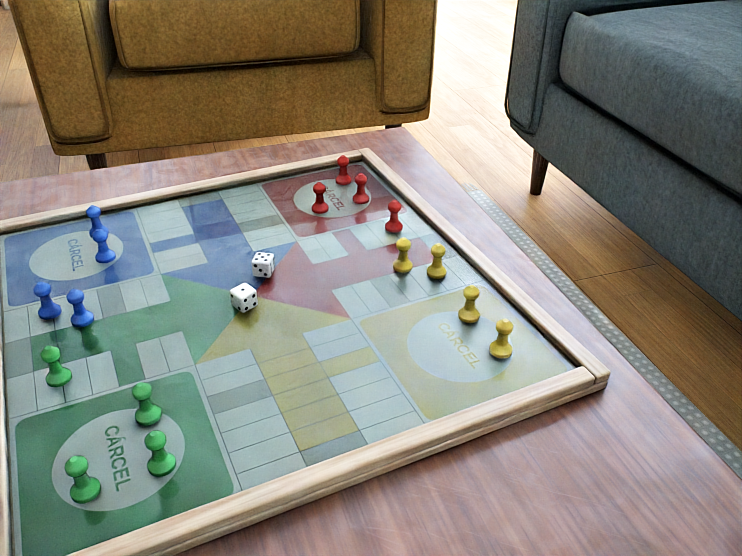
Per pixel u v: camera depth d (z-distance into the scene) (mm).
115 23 1275
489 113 1966
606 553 376
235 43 1337
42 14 1220
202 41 1320
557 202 1543
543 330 511
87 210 605
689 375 1088
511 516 395
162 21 1284
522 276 591
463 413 438
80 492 386
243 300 521
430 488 411
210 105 1419
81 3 1238
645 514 397
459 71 2259
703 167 973
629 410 463
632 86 1071
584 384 464
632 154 1139
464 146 1783
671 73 994
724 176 938
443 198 703
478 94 2089
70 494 388
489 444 439
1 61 2321
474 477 418
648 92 1039
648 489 411
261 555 374
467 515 396
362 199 667
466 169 1675
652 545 380
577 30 1197
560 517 395
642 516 396
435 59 2358
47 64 1274
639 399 472
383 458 409
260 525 390
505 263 607
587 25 1173
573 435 445
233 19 1310
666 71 1003
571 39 1217
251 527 389
